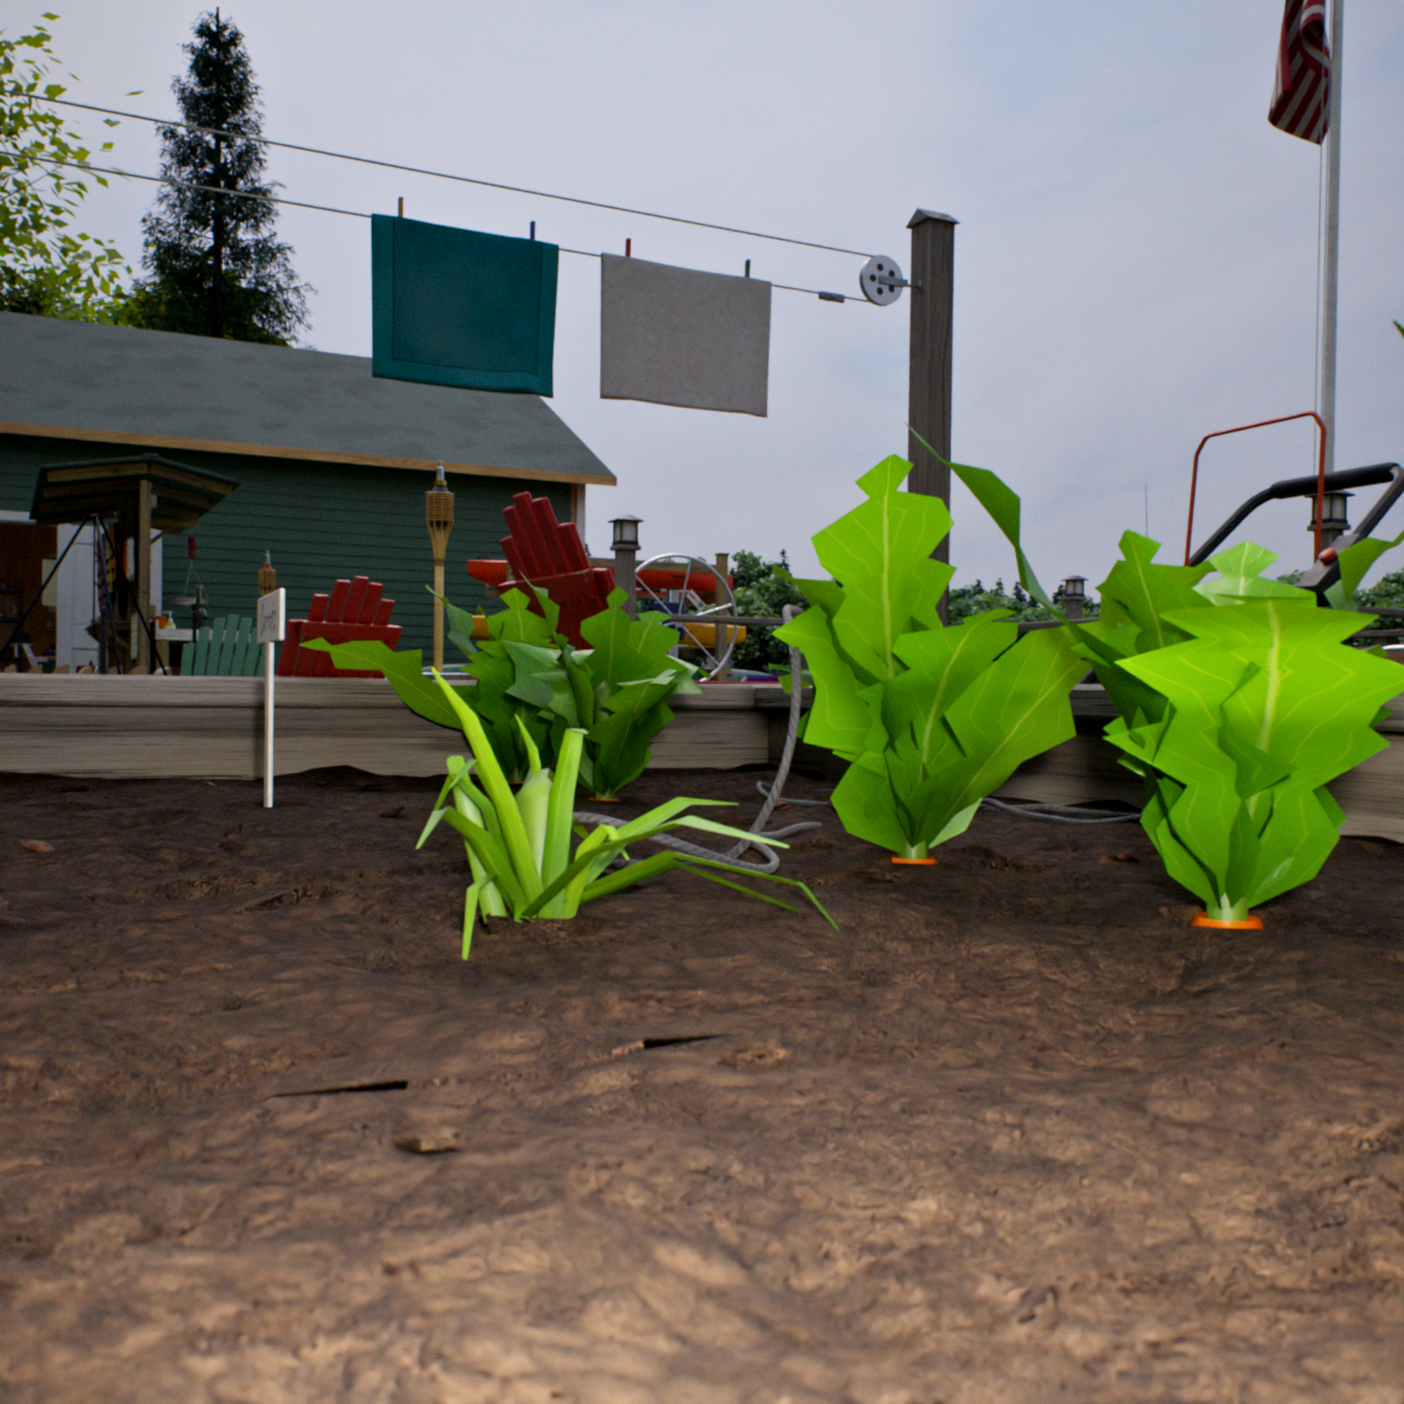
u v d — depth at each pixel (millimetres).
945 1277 148
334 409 14969
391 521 14313
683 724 1029
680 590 13172
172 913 331
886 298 3782
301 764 901
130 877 434
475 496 14721
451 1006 252
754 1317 134
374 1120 189
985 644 455
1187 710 331
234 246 23383
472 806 337
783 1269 147
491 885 337
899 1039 232
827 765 991
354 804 675
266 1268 135
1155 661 324
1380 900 401
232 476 13588
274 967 275
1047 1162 173
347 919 355
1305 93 6657
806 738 447
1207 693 326
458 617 885
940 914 378
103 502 10799
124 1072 213
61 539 12816
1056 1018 266
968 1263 151
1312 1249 154
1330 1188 166
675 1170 164
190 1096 210
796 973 299
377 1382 106
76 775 841
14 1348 120
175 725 866
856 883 408
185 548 13403
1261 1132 182
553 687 750
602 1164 165
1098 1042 243
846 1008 255
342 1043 237
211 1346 120
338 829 561
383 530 14277
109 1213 143
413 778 878
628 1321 127
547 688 768
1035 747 486
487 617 830
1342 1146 177
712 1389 117
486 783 328
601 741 710
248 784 810
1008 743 473
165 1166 175
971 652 455
